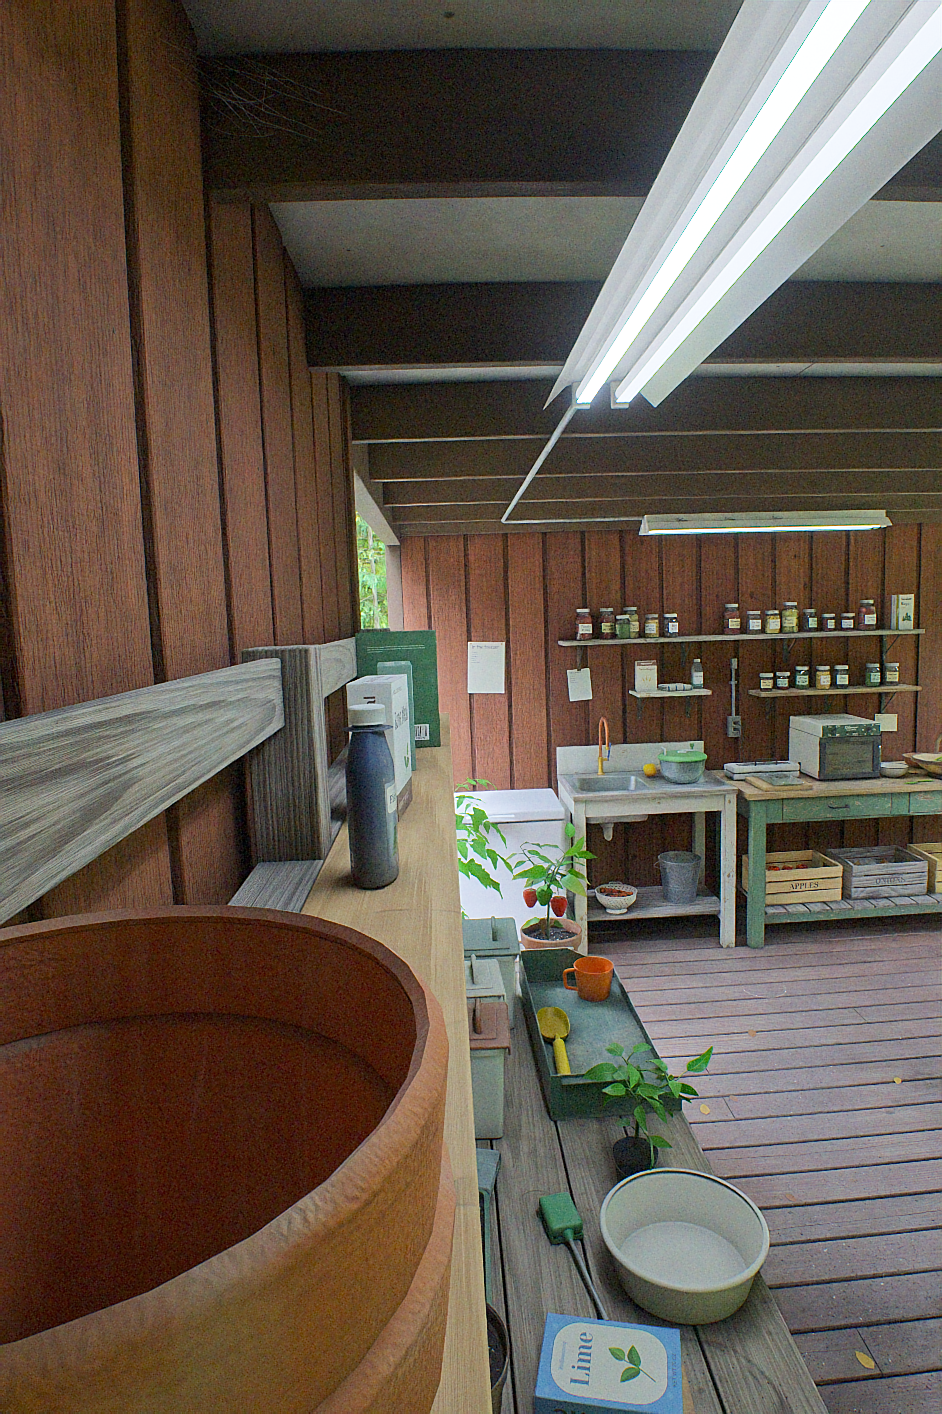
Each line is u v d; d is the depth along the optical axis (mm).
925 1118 2729
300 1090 200
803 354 1438
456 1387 246
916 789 4111
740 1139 2683
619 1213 1189
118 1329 85
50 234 458
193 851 690
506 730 4637
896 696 4705
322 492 1552
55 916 443
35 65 437
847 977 3839
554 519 3868
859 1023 3402
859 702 4700
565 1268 1147
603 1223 1124
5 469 408
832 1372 1802
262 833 819
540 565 4533
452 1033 469
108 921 212
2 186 404
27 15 427
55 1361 81
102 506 528
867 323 1435
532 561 4529
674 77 807
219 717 573
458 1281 289
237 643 868
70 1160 201
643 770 4666
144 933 214
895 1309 1964
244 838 887
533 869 2187
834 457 2668
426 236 1220
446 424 2018
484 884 2307
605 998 1960
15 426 418
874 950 4115
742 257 837
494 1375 851
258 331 1034
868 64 580
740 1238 1153
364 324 1403
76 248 493
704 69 807
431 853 832
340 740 1675
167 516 656
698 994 3738
